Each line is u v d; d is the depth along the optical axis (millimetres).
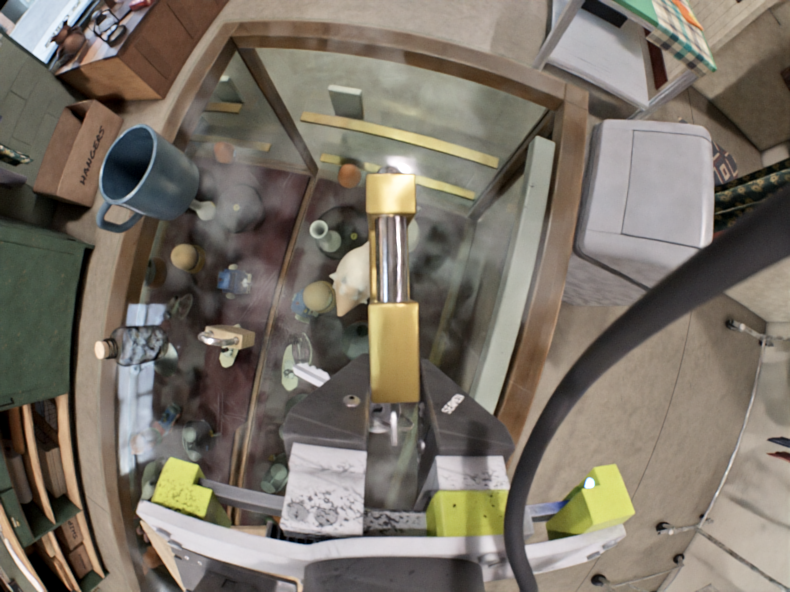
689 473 1306
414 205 129
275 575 317
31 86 650
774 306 1064
